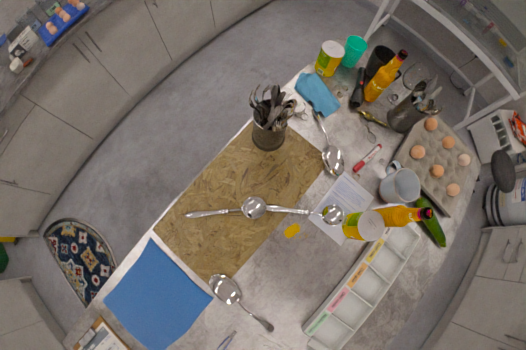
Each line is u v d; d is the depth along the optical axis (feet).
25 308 3.174
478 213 4.805
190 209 1.879
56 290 4.103
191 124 5.170
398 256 1.799
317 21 6.106
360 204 1.921
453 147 2.012
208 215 1.836
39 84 2.516
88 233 4.488
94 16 2.584
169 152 5.004
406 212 1.353
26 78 2.156
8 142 2.488
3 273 4.008
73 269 4.251
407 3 5.103
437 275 4.430
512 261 3.005
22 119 2.559
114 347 1.539
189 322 1.645
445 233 1.865
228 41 5.796
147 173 4.882
